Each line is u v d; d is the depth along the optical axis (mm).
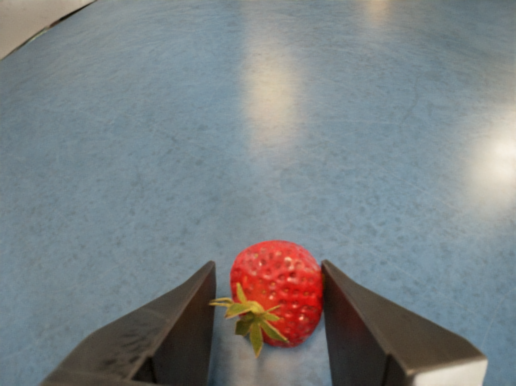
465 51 249
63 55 296
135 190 177
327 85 219
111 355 58
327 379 116
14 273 150
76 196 178
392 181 169
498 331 117
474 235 146
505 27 284
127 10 348
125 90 235
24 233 165
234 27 281
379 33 265
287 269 105
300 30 270
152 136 201
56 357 124
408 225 153
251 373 120
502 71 231
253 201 167
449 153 178
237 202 167
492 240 143
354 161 178
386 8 301
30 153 206
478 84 219
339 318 97
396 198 162
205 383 101
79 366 52
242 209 165
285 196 168
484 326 120
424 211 157
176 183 177
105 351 59
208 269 118
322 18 284
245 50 253
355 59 238
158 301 87
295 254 108
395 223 154
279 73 230
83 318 135
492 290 129
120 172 185
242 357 124
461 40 262
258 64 239
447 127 191
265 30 273
